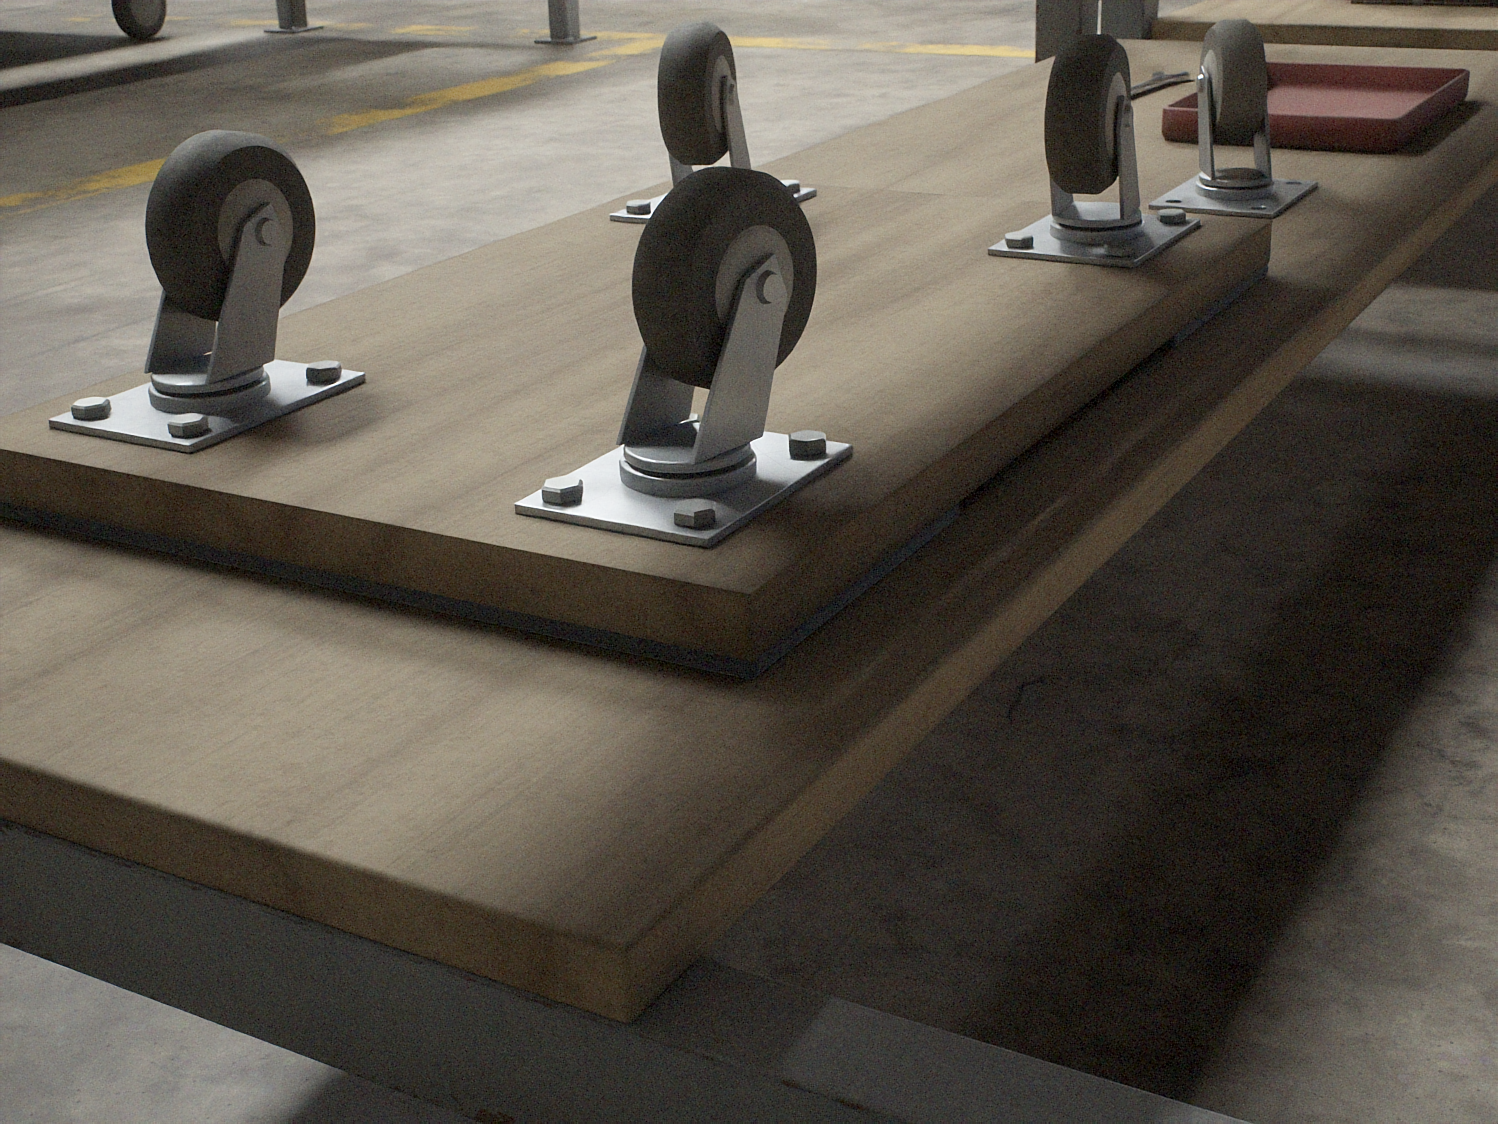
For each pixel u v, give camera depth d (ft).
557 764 1.506
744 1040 1.273
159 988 1.552
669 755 1.513
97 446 2.021
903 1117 1.196
